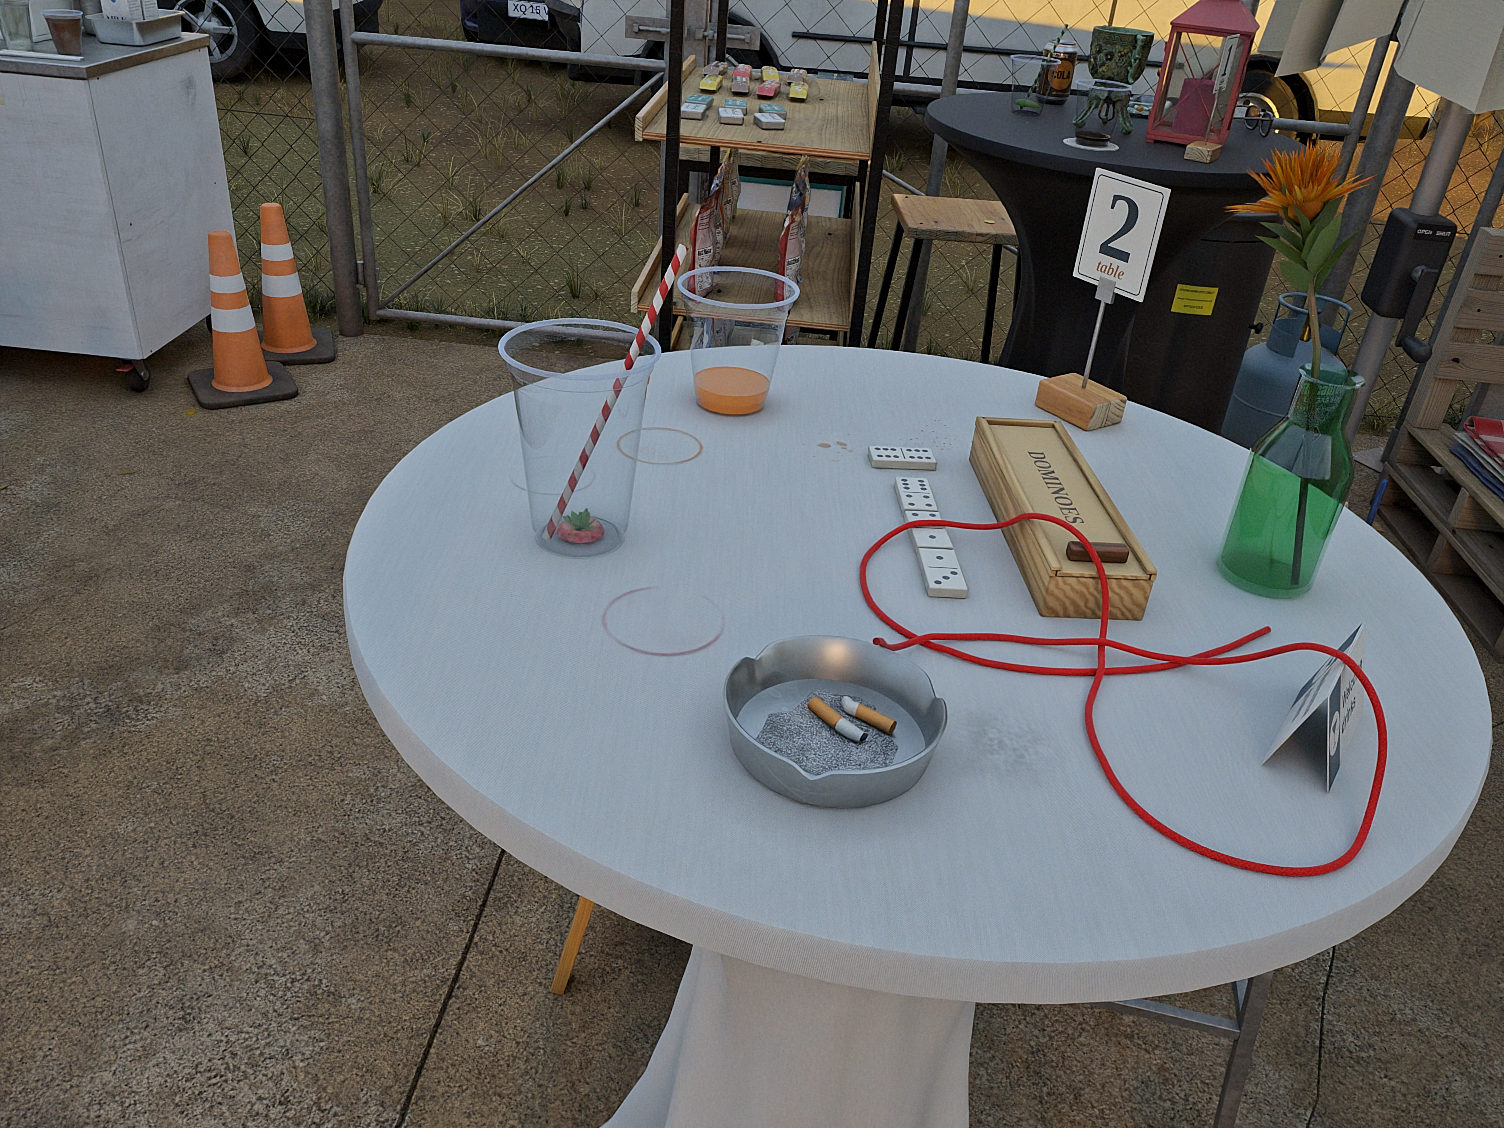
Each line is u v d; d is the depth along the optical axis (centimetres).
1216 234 285.8
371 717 225.0
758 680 61.4
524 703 60.0
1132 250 90.1
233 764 211.0
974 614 70.6
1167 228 209.2
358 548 71.7
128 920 179.8
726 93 219.9
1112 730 61.8
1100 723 62.3
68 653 234.8
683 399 95.0
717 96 216.4
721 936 49.7
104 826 195.9
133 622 245.3
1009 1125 161.5
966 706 62.7
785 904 49.8
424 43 344.7
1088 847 54.2
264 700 226.9
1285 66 151.5
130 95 310.3
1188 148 196.8
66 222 309.5
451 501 77.6
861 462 87.4
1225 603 73.9
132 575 260.2
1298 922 51.2
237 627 246.6
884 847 53.2
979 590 73.0
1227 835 55.6
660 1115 119.9
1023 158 196.1
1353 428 177.9
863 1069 88.8
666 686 62.2
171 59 327.6
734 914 49.2
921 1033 89.0
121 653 236.1
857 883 51.2
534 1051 165.7
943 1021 88.8
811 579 72.6
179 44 328.7
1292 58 151.3
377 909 185.3
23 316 324.1
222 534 277.9
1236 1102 148.3
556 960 179.5
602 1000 173.9
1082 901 51.2
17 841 191.7
